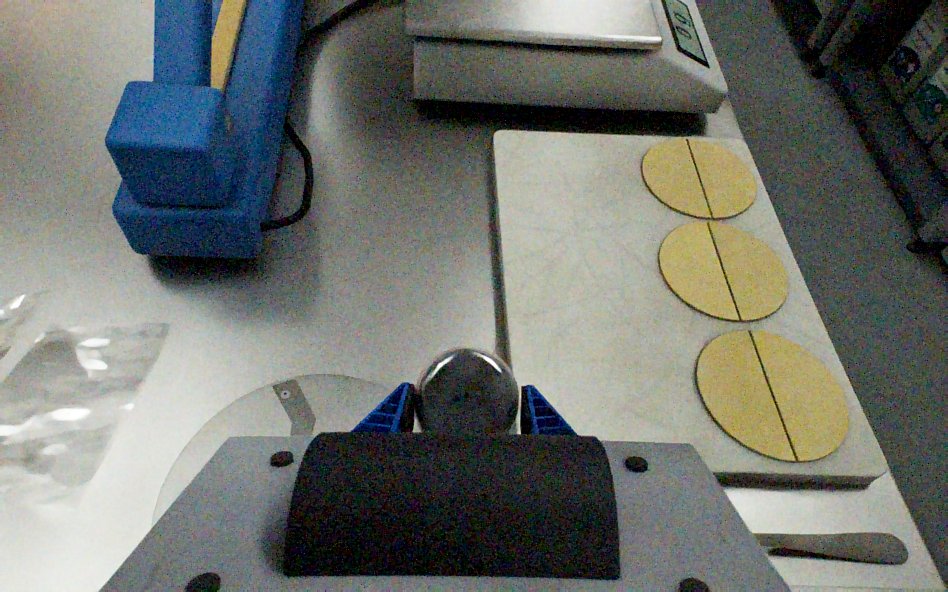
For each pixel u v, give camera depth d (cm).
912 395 160.8
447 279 53.8
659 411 46.7
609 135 64.1
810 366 50.0
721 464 44.9
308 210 55.6
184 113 44.6
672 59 63.2
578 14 61.5
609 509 14.2
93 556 39.5
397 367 48.5
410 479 14.5
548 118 67.4
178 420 44.6
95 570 39.1
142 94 45.2
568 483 14.5
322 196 57.8
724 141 65.2
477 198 59.7
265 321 49.7
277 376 47.1
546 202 57.8
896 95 223.0
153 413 44.7
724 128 69.2
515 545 13.9
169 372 46.5
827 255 185.1
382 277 53.2
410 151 62.4
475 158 62.8
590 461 15.0
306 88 66.0
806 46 245.4
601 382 47.5
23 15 67.0
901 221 195.9
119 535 40.2
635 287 53.1
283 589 13.5
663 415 46.5
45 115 59.6
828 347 51.6
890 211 198.0
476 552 13.9
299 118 63.3
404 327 50.6
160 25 46.8
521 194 58.1
